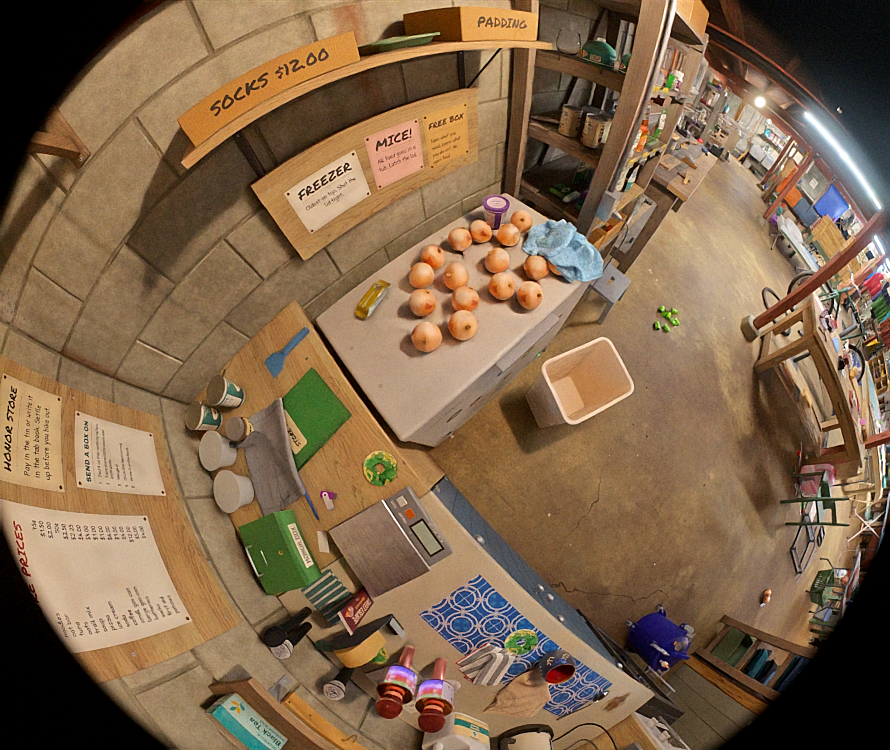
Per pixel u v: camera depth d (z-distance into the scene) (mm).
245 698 122
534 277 776
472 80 499
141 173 214
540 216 916
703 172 1028
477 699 351
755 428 1220
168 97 144
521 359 1116
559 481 1350
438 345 726
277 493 595
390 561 492
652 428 1379
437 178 789
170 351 548
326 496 582
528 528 1277
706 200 2160
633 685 281
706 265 1774
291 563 460
